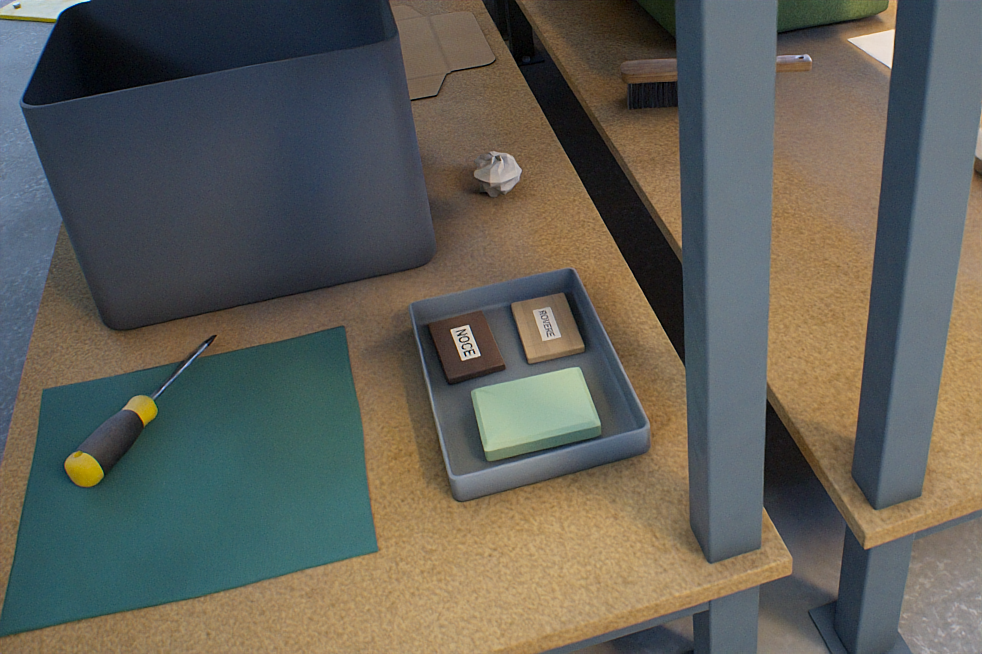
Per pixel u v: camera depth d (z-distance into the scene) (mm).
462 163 1293
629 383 904
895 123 657
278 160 982
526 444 859
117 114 901
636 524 809
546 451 873
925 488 834
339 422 905
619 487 842
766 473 1146
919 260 685
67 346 995
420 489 841
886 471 793
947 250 690
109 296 988
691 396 718
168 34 1150
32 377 955
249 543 788
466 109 1419
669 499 830
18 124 1911
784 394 932
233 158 964
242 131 954
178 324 1026
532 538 798
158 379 952
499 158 1204
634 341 998
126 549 779
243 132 955
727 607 813
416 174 1055
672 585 759
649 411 917
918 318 714
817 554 1049
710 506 740
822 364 966
